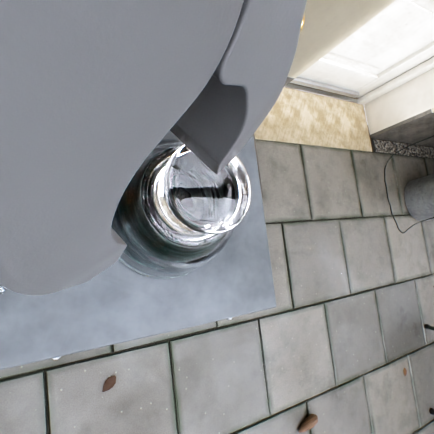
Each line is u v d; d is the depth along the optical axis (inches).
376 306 65.77
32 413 34.80
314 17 32.50
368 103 74.27
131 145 2.07
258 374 49.55
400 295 70.36
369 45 54.94
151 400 41.15
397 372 65.73
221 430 45.12
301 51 38.06
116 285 8.98
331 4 30.95
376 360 63.18
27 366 35.28
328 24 33.78
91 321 8.51
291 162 60.42
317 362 55.71
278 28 2.31
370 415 60.03
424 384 69.50
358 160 70.71
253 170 12.05
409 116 66.17
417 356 69.87
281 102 61.76
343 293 61.59
